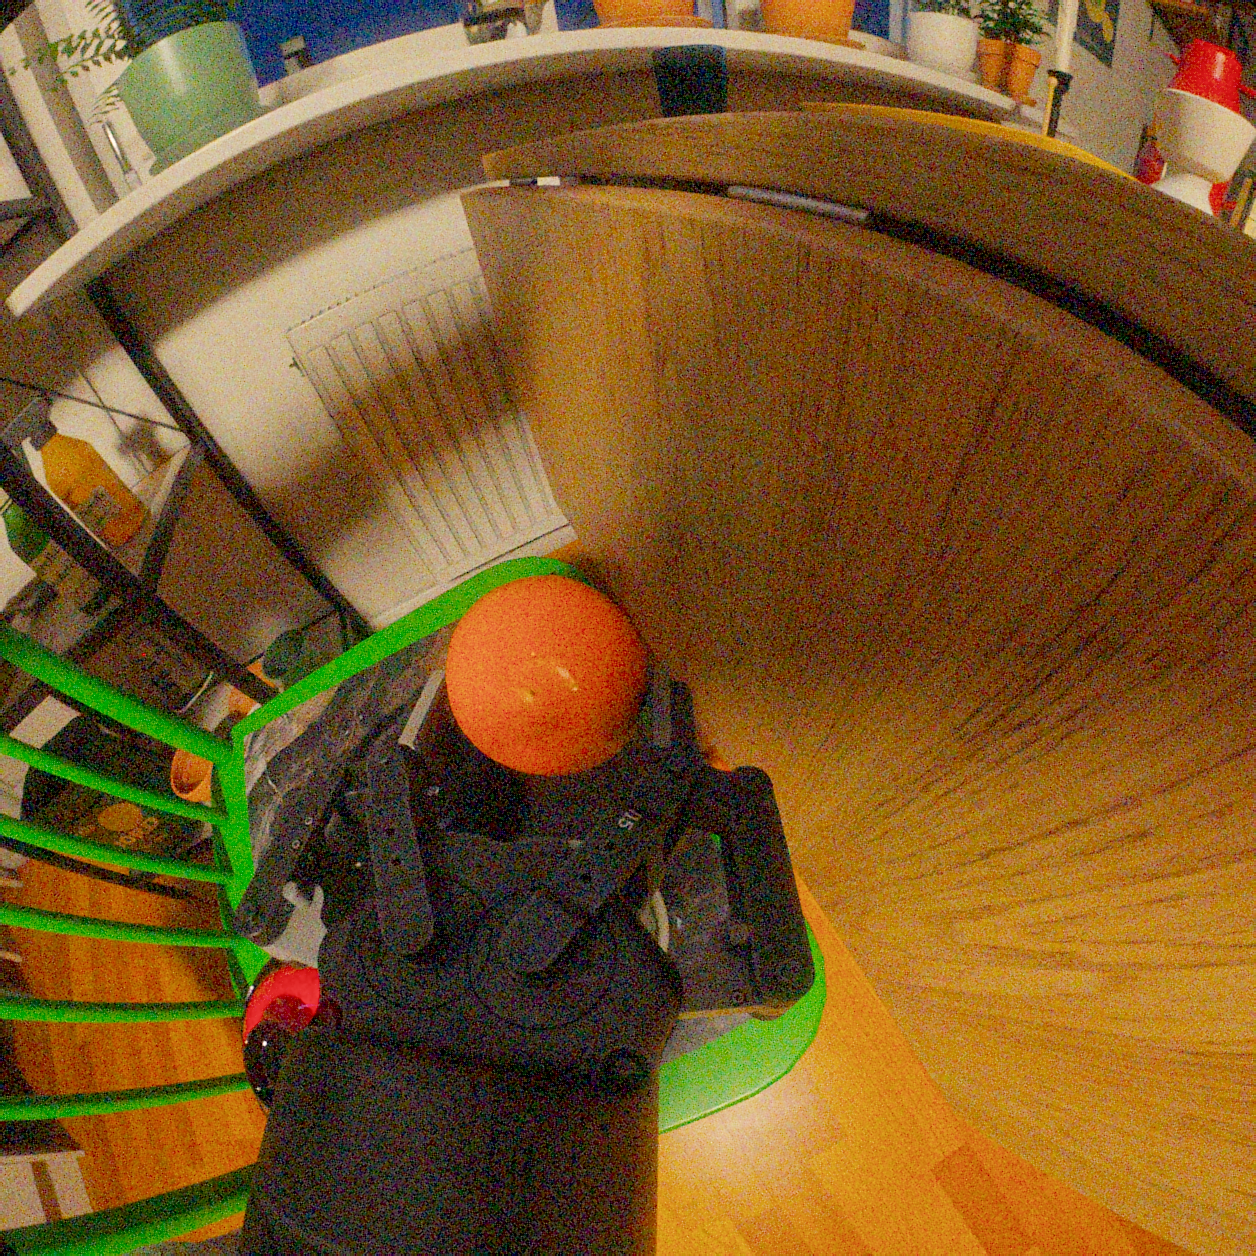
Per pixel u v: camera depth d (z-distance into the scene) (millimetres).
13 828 123
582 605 142
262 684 460
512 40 224
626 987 79
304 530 705
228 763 321
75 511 297
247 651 797
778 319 106
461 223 489
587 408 296
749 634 232
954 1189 318
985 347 63
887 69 321
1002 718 98
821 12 287
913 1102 415
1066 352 50
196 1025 513
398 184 410
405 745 134
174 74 118
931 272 66
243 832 286
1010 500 74
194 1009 171
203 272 356
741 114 96
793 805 290
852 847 226
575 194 159
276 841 102
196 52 116
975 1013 156
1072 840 85
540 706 136
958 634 103
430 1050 66
